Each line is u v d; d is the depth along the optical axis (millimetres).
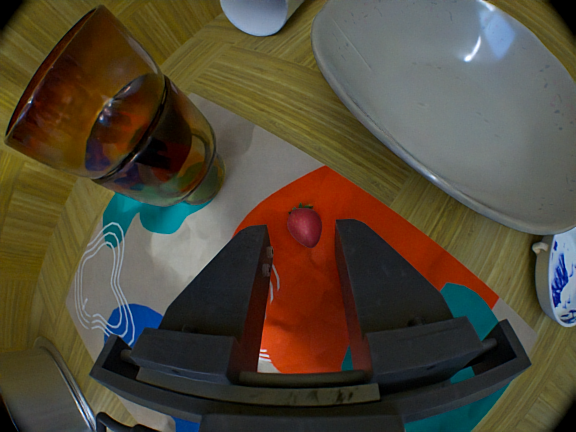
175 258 176
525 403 80
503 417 84
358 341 64
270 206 168
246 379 56
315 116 177
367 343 52
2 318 166
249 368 67
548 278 83
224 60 220
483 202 91
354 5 126
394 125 148
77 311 194
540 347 92
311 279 150
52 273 222
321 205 160
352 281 80
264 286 105
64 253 220
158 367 52
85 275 200
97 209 215
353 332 74
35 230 207
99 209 214
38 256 225
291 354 141
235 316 72
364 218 152
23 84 107
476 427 91
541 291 90
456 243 134
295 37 207
